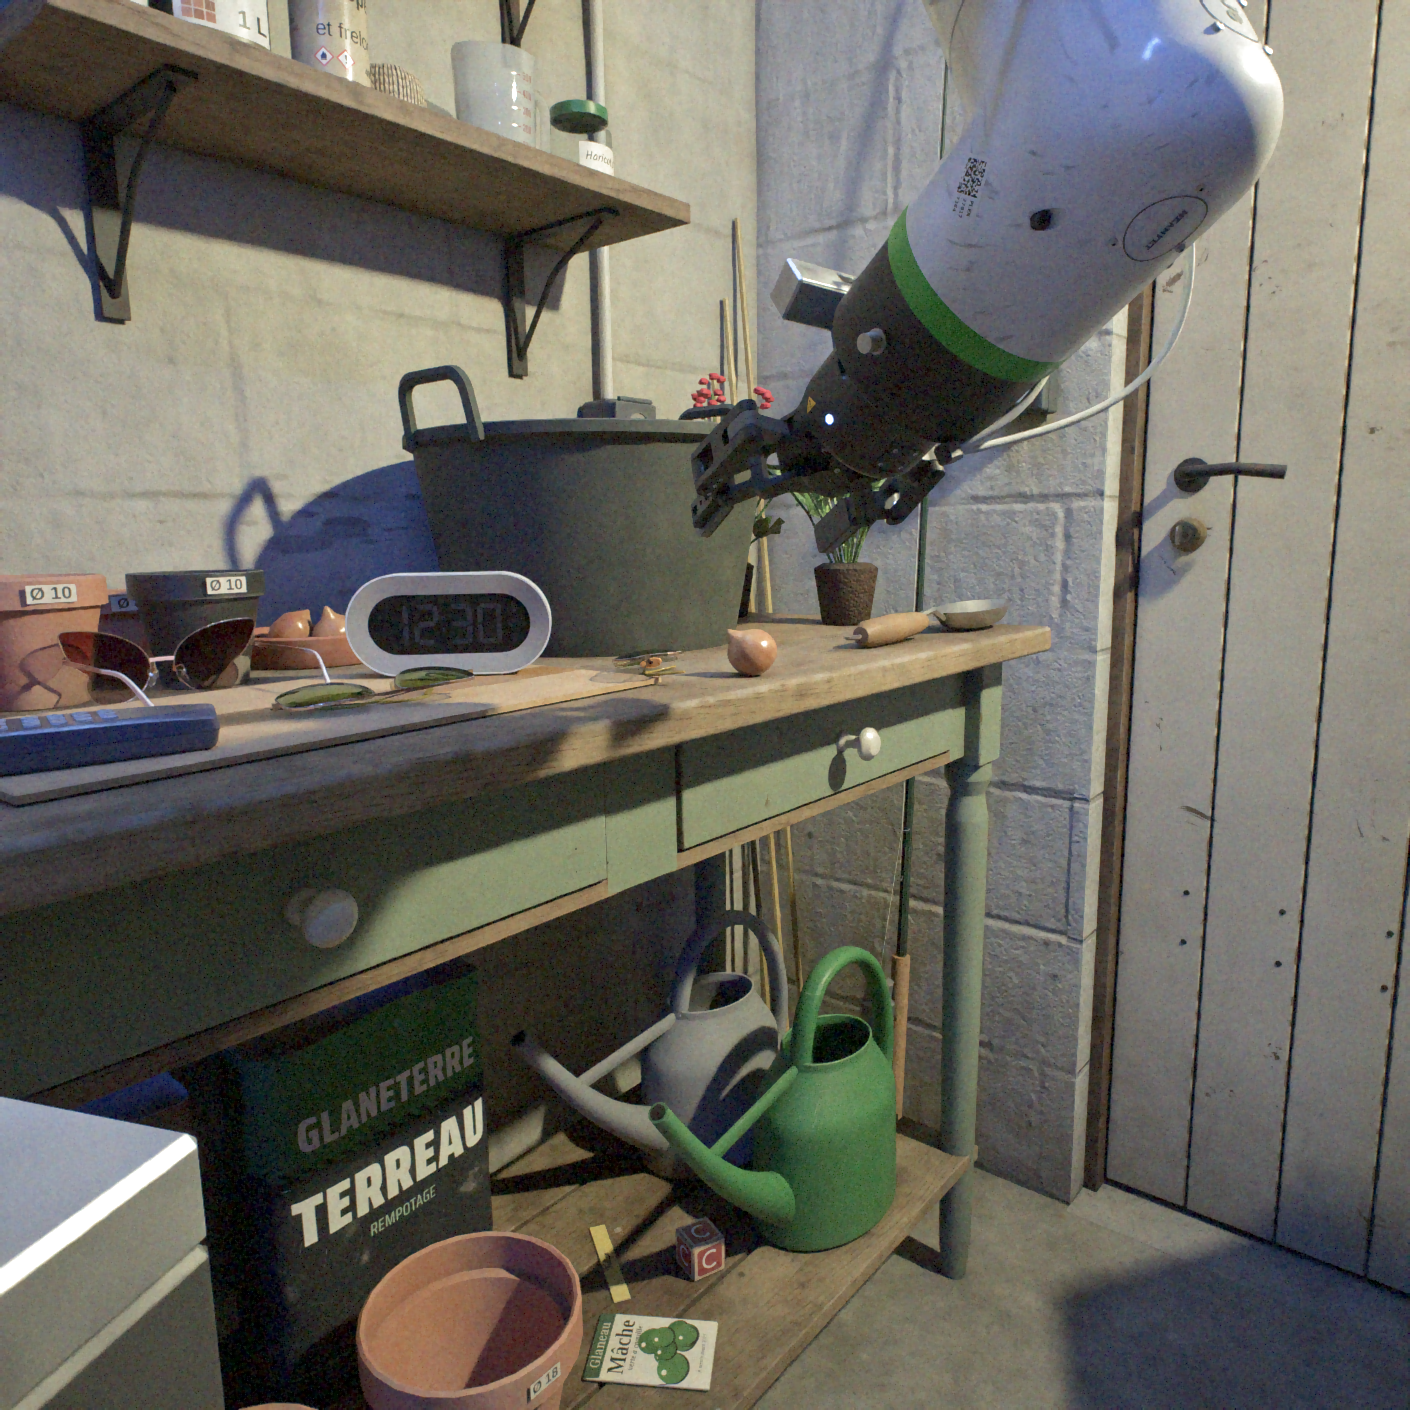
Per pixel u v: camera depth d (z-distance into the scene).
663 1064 1.230
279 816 0.479
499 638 0.808
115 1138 0.132
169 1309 0.129
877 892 1.596
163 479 0.945
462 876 0.637
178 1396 0.131
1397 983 1.229
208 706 0.545
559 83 1.254
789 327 1.561
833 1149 1.101
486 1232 0.915
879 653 0.960
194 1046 0.521
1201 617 1.313
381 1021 0.928
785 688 0.790
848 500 0.647
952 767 1.208
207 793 0.466
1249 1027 1.342
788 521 1.612
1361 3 1.124
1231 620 1.291
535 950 1.363
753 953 1.754
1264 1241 1.378
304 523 1.054
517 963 1.341
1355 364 1.171
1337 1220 1.305
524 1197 1.216
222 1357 0.984
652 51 1.374
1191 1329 1.231
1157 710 1.364
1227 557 1.285
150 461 0.935
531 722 0.632
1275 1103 1.334
